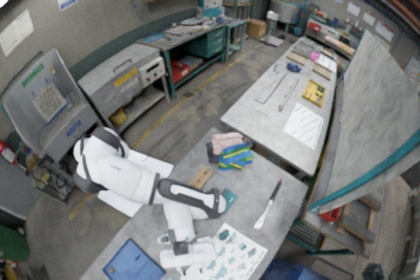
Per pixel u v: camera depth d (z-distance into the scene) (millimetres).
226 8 2656
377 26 2359
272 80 1336
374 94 545
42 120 1207
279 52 3422
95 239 1316
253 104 1169
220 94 2473
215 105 2343
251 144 1668
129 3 1388
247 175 883
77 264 1099
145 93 2238
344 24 3287
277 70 1446
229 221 753
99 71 1454
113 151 448
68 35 1021
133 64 1477
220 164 891
